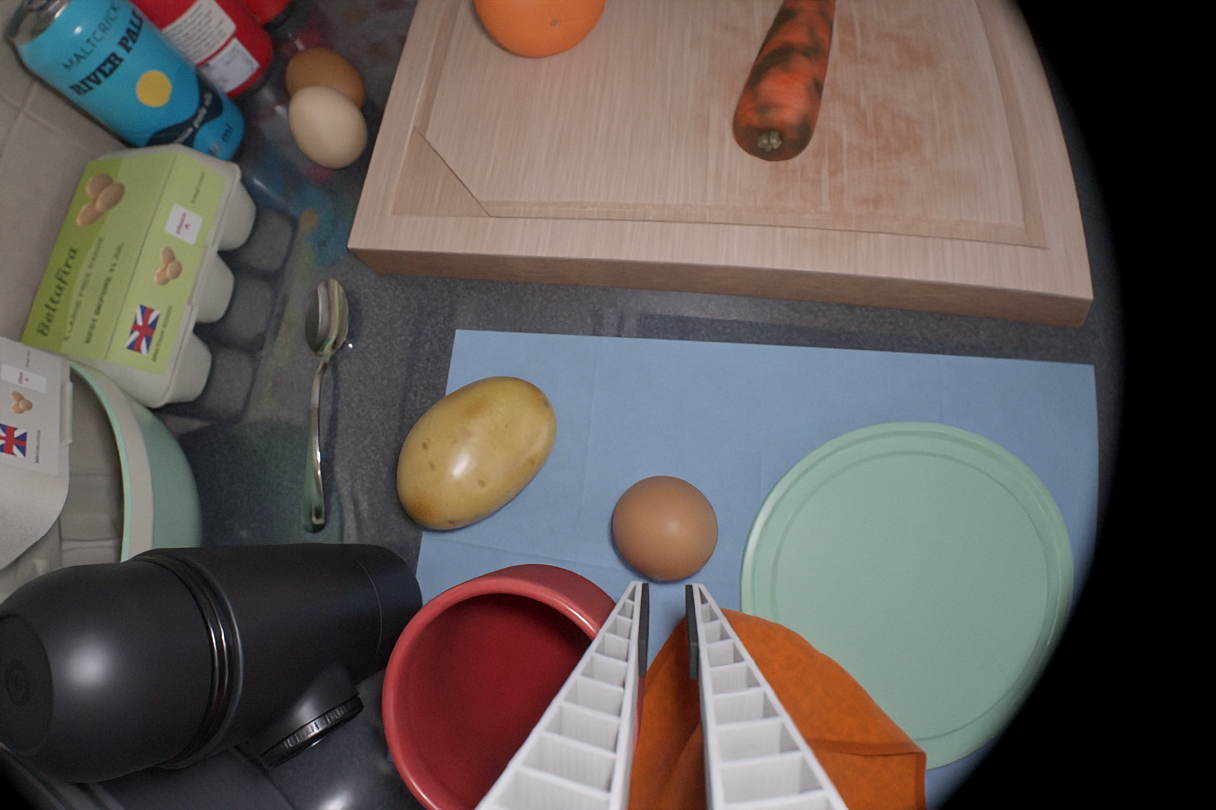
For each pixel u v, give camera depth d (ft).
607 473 0.816
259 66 1.225
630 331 0.866
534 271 0.889
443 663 0.685
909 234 0.692
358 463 0.938
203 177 0.999
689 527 0.615
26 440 0.624
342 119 1.002
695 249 0.760
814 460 0.721
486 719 0.703
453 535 0.857
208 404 1.067
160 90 0.990
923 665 0.617
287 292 1.085
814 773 0.256
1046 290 0.608
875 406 0.733
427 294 0.991
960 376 0.708
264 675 0.462
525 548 0.820
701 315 0.840
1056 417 0.652
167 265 0.949
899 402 0.725
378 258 0.960
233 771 0.803
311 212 1.125
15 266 1.043
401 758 0.526
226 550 0.538
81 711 0.326
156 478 0.765
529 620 0.767
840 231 0.709
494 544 0.835
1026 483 0.635
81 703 0.327
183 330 0.982
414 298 0.997
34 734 0.324
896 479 0.688
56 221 1.120
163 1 0.992
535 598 0.536
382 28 1.223
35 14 0.823
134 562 0.455
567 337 0.892
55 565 0.825
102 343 0.880
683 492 0.650
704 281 0.807
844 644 0.653
